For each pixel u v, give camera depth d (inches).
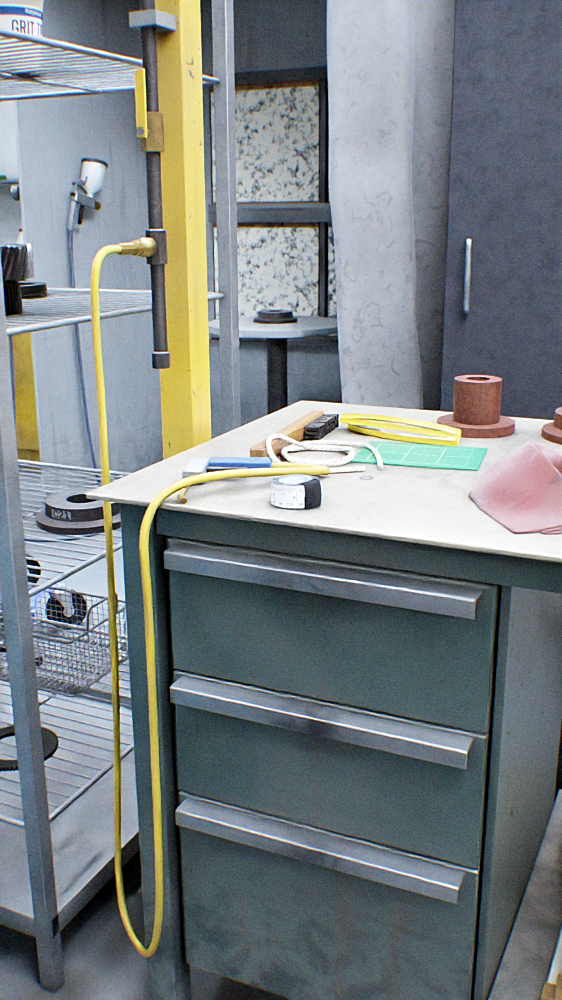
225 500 48.44
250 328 139.65
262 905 54.31
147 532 47.78
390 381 121.31
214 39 68.01
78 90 73.91
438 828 48.08
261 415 172.84
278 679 49.79
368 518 45.42
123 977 63.08
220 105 69.11
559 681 64.10
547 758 63.16
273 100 156.50
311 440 60.89
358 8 111.23
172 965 58.13
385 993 52.26
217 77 68.66
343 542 46.15
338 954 52.92
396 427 60.78
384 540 45.21
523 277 99.80
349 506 47.29
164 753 54.13
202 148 58.02
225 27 67.47
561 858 63.30
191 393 60.39
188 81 55.73
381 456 56.32
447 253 100.45
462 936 49.17
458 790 47.03
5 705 90.01
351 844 50.34
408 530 43.68
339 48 114.18
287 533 47.31
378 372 121.69
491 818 47.48
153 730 51.27
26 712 56.00
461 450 57.57
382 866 48.60
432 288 122.12
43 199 142.03
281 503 46.98
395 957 51.32
